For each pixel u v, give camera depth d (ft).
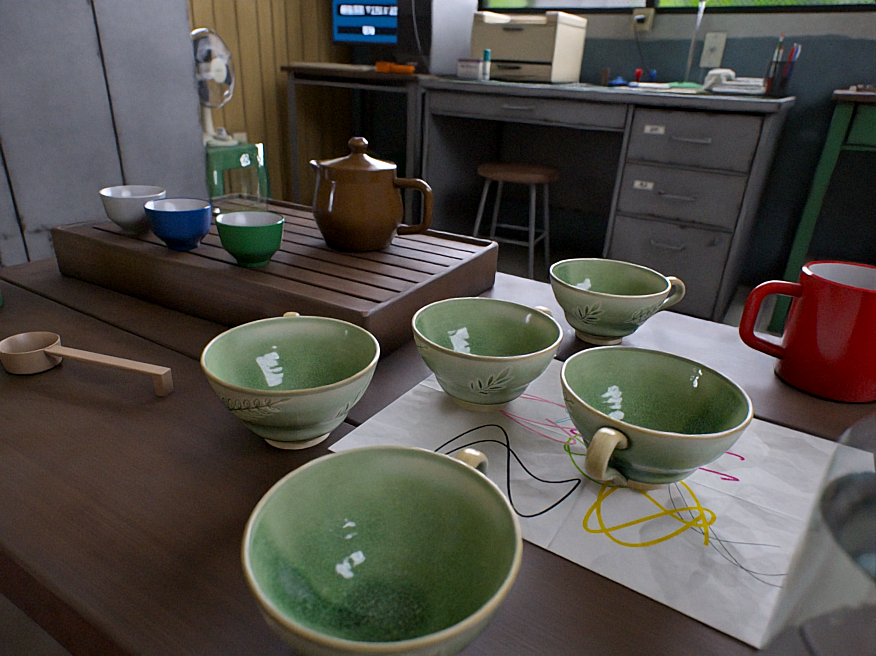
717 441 0.998
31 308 1.807
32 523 1.005
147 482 1.110
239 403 1.076
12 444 1.197
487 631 0.855
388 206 1.962
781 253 7.812
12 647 2.115
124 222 2.014
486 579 0.790
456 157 8.212
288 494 0.837
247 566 0.688
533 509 1.090
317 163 2.062
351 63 10.336
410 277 1.809
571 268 1.895
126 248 1.868
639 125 6.125
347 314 1.507
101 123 5.573
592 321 1.687
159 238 1.903
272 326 1.339
